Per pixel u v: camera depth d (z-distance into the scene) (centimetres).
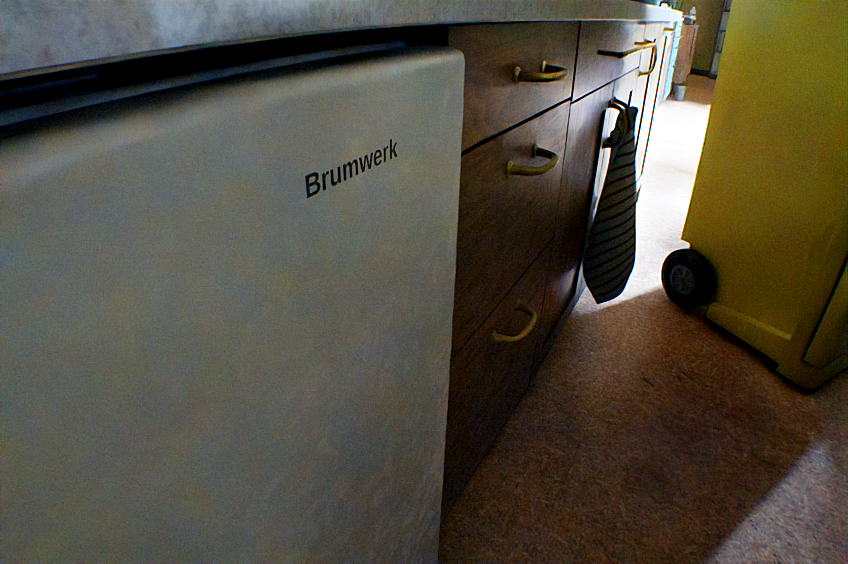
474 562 85.4
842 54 99.0
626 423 115.2
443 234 43.0
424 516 60.7
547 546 88.0
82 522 18.9
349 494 40.6
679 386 126.1
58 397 16.9
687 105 496.6
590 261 128.8
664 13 140.0
